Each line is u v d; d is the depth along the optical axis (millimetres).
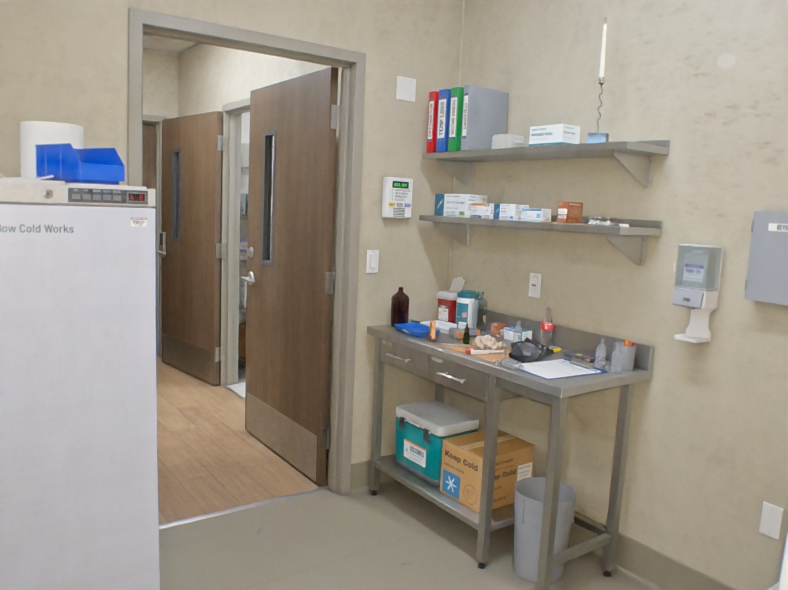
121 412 1908
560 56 2875
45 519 1820
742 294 2266
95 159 1986
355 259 3181
